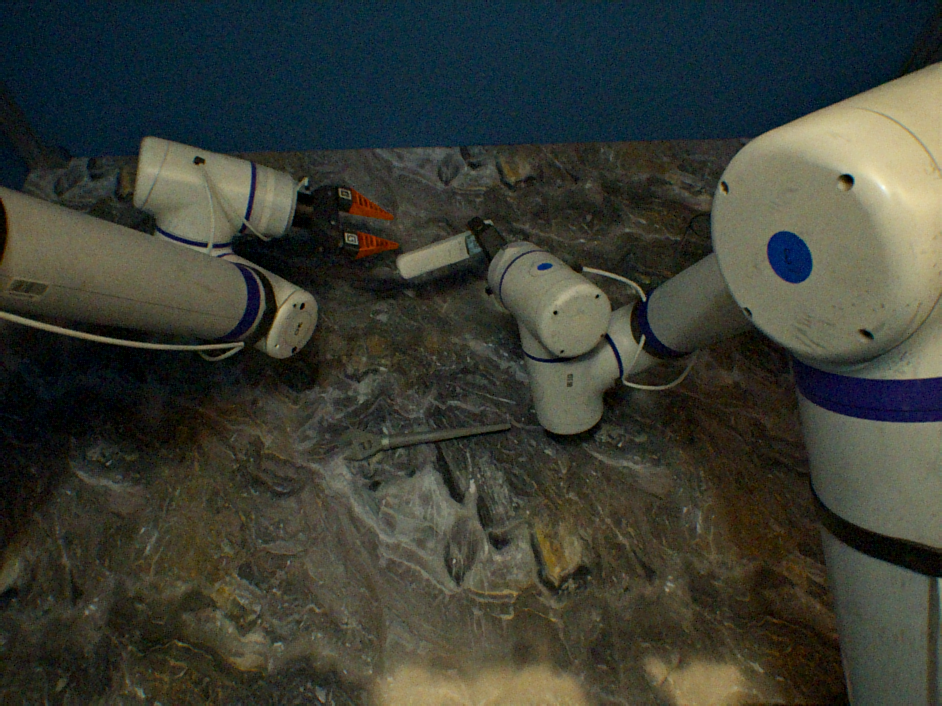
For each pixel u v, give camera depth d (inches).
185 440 41.59
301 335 34.26
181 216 32.88
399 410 42.69
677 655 34.50
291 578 36.82
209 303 27.29
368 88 51.87
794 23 48.54
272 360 44.90
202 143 55.79
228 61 49.47
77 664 34.44
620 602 35.99
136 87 51.05
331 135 55.58
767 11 47.68
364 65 50.16
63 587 36.62
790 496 39.29
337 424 42.15
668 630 35.18
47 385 43.91
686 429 41.80
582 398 34.76
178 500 39.39
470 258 49.91
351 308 47.33
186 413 42.67
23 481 40.13
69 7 45.59
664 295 31.34
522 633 35.15
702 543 37.76
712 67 51.40
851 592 17.04
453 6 46.52
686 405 42.76
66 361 44.96
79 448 41.33
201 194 32.53
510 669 34.18
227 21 46.85
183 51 48.66
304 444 41.39
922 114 12.04
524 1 46.40
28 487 39.91
